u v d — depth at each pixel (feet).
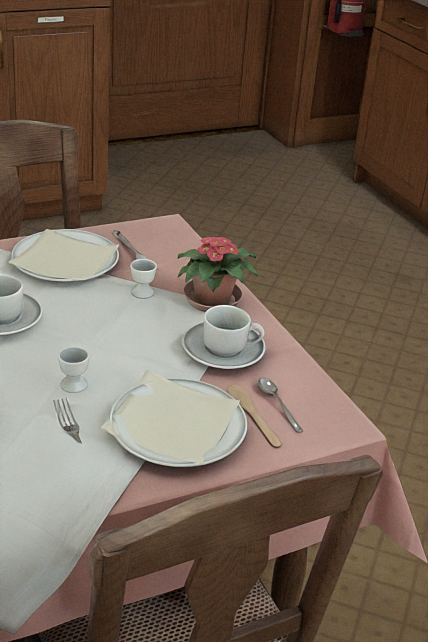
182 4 13.418
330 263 11.345
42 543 3.943
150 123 14.207
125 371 5.005
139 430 4.544
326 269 11.210
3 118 10.659
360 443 4.647
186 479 4.331
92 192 11.684
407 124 12.014
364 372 9.445
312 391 4.985
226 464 4.440
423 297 10.816
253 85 14.648
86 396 4.796
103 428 4.452
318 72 14.003
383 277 11.148
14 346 5.125
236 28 14.002
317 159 14.104
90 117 11.158
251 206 12.537
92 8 10.436
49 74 10.633
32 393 4.783
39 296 5.582
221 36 13.963
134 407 4.673
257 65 14.488
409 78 11.802
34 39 10.341
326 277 11.045
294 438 4.641
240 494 3.442
